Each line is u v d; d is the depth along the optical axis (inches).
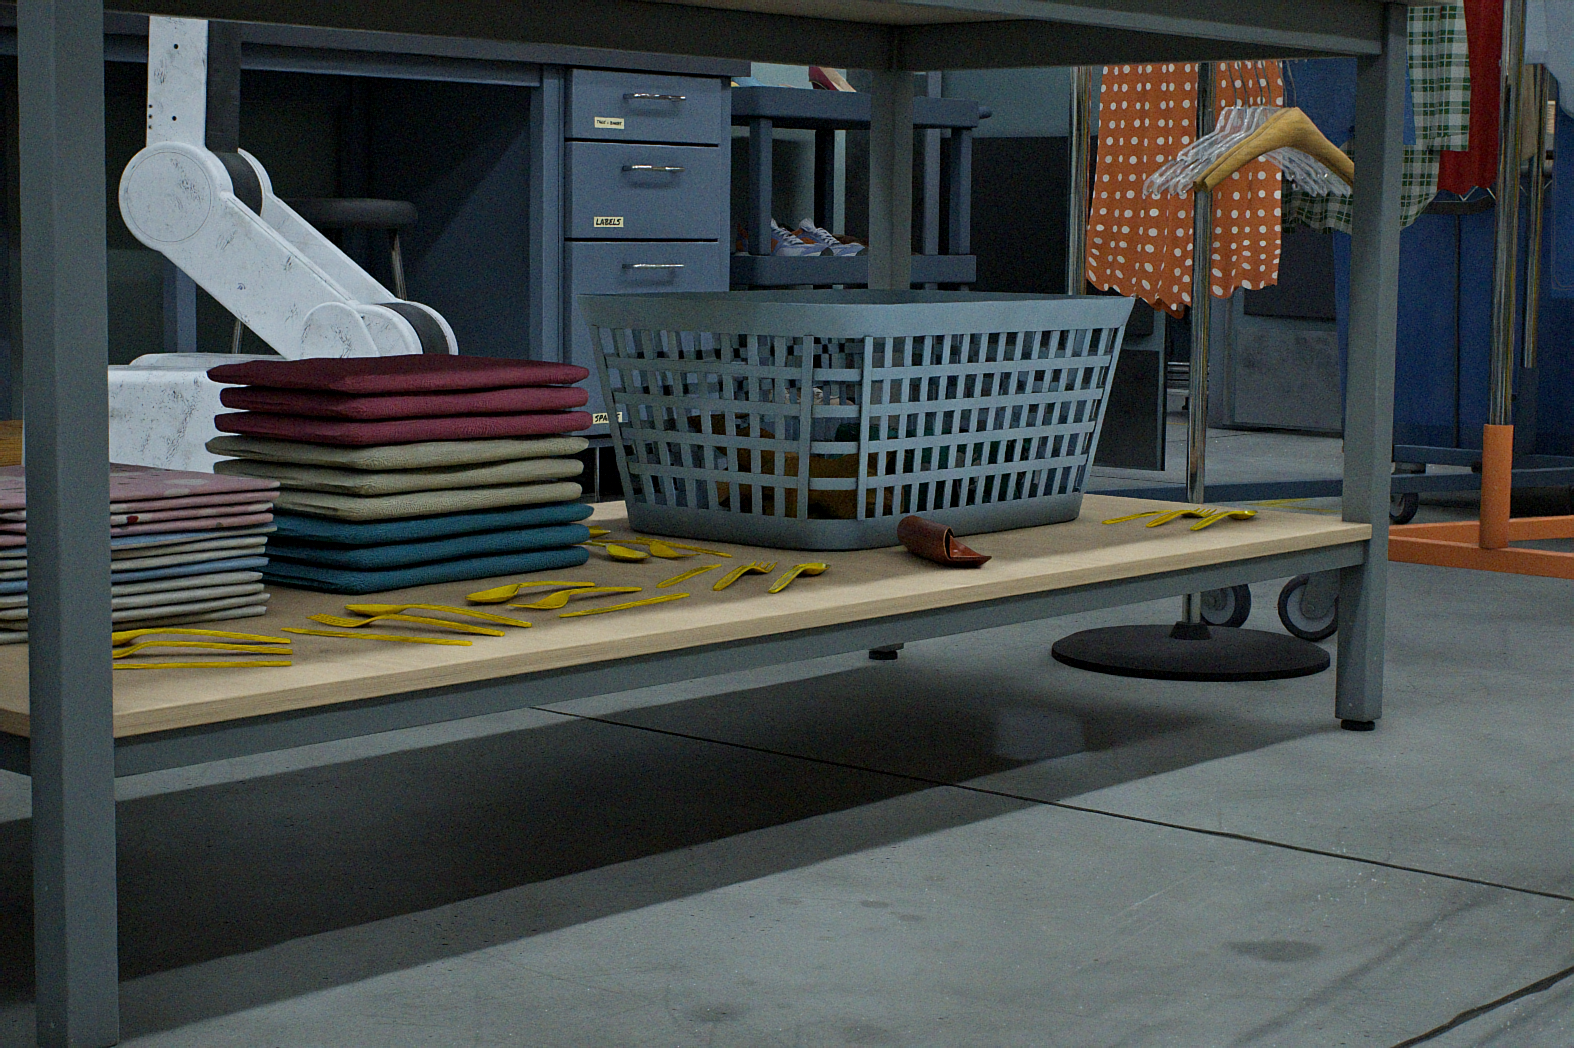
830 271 221.89
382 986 82.43
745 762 117.25
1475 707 132.94
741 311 110.40
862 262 224.86
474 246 199.45
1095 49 133.29
